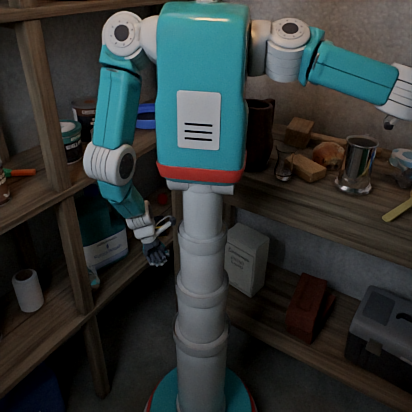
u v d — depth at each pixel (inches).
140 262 54.58
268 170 43.50
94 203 49.09
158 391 49.76
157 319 67.37
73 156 42.62
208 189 30.32
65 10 32.45
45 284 50.56
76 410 53.58
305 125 49.27
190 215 32.09
